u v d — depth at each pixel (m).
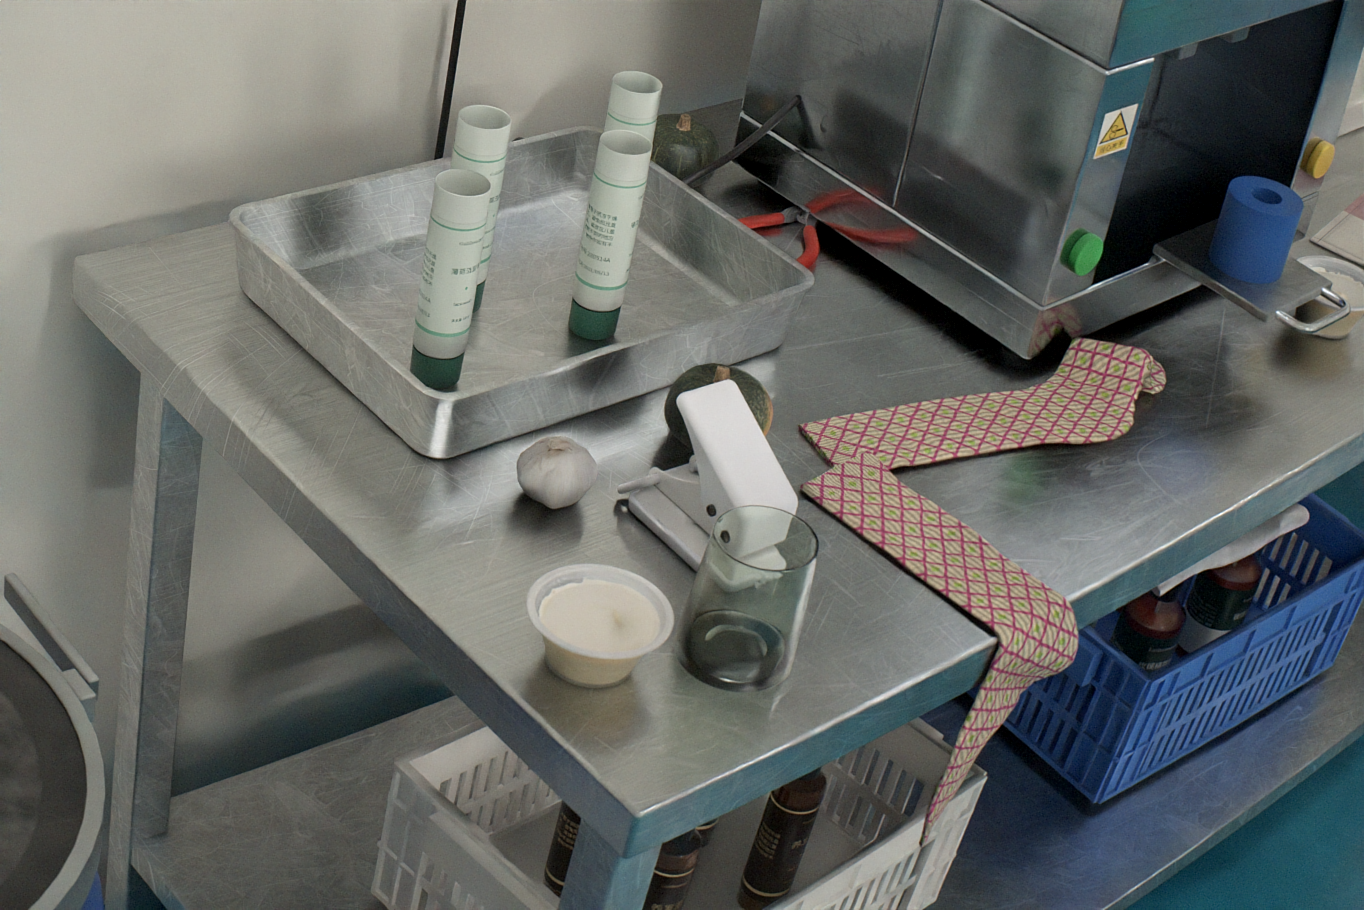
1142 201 1.724
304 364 1.539
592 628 1.253
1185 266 1.616
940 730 2.033
